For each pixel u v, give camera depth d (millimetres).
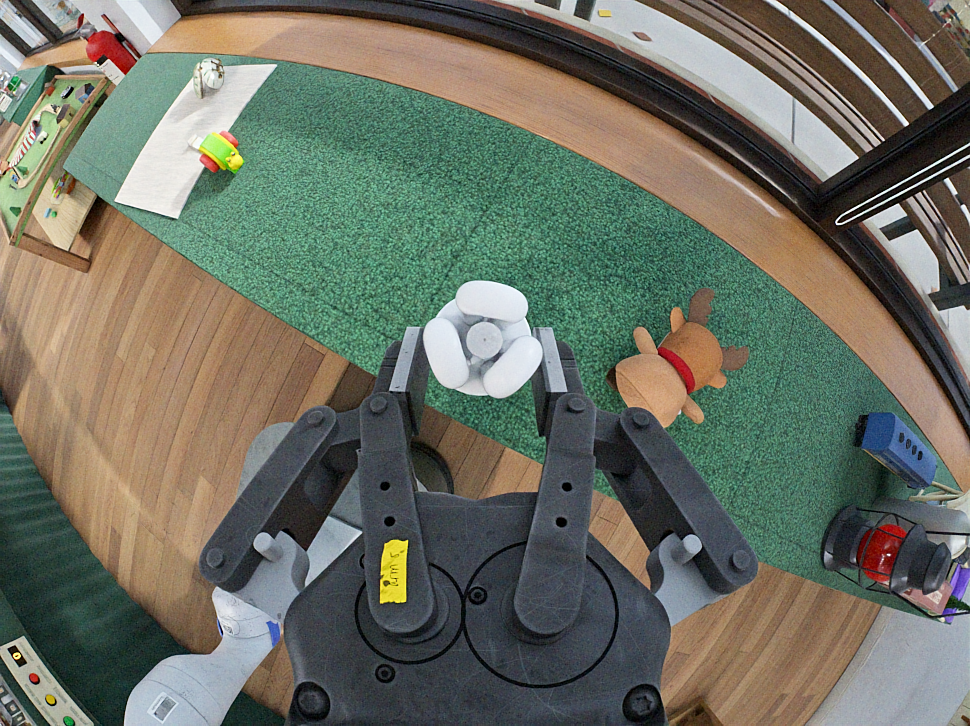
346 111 467
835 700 842
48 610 427
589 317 448
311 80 473
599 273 455
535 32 468
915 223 526
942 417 471
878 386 464
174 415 957
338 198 452
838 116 512
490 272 449
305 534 88
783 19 374
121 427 936
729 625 959
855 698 741
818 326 466
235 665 266
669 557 75
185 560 905
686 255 464
